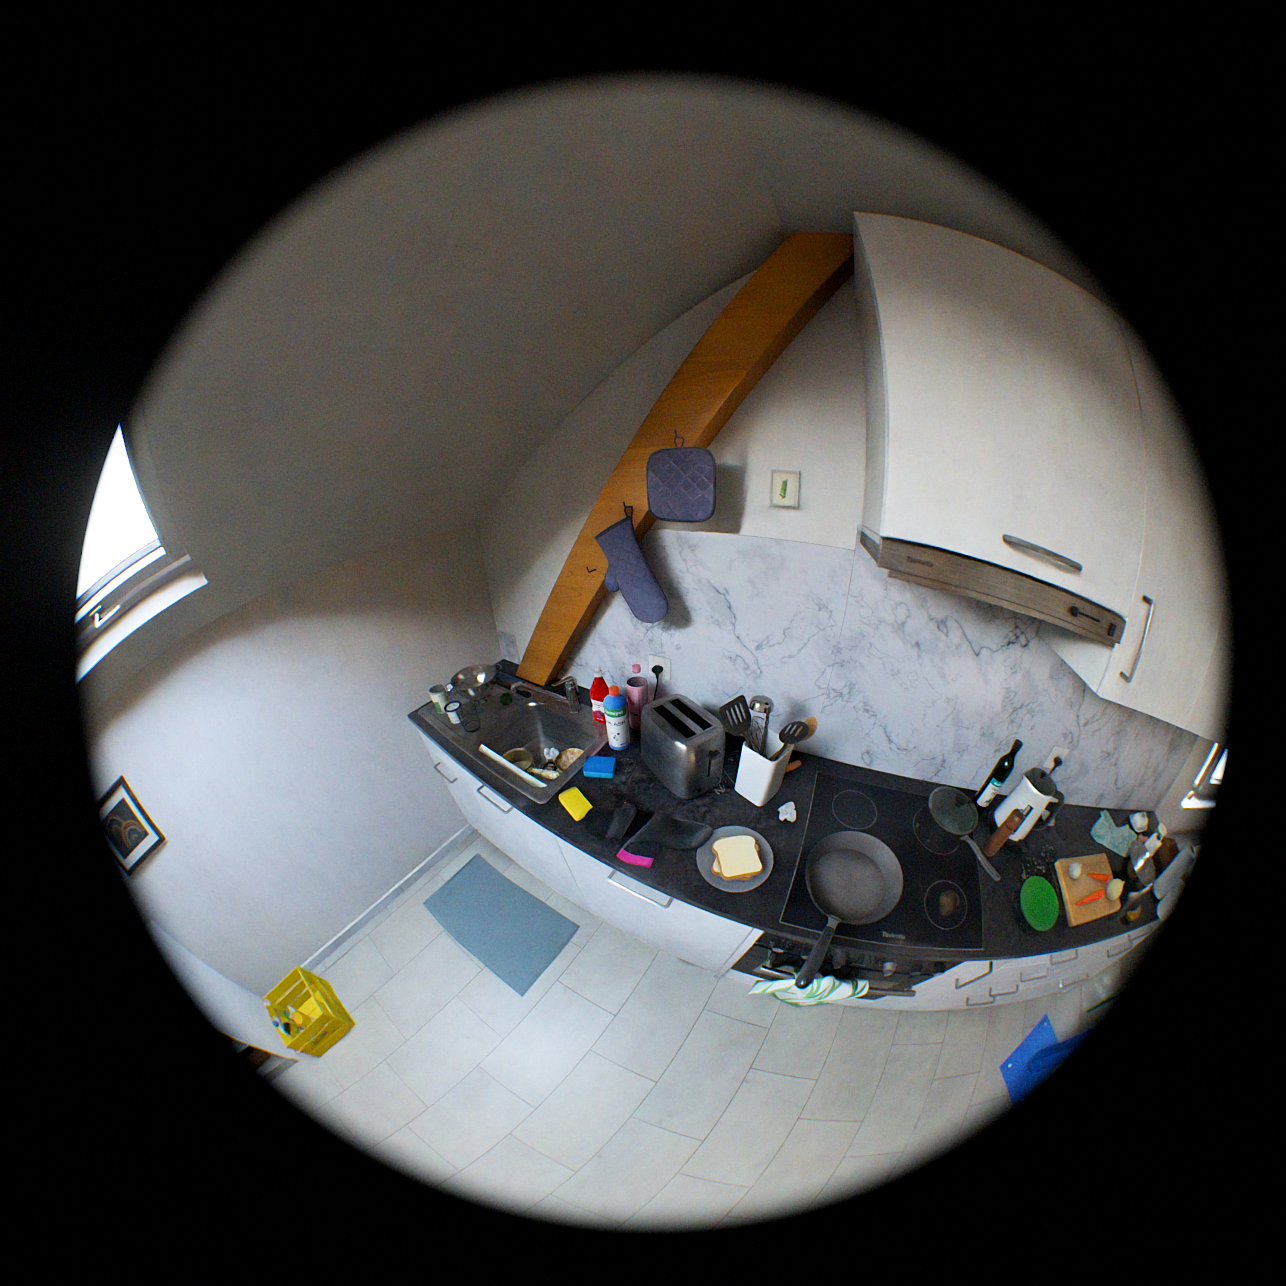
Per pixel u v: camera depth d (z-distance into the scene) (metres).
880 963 0.446
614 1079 0.505
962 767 0.725
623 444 0.901
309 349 0.175
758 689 1.009
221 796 0.373
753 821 0.795
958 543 0.348
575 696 1.216
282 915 0.466
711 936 0.710
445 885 1.249
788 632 0.890
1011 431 0.219
